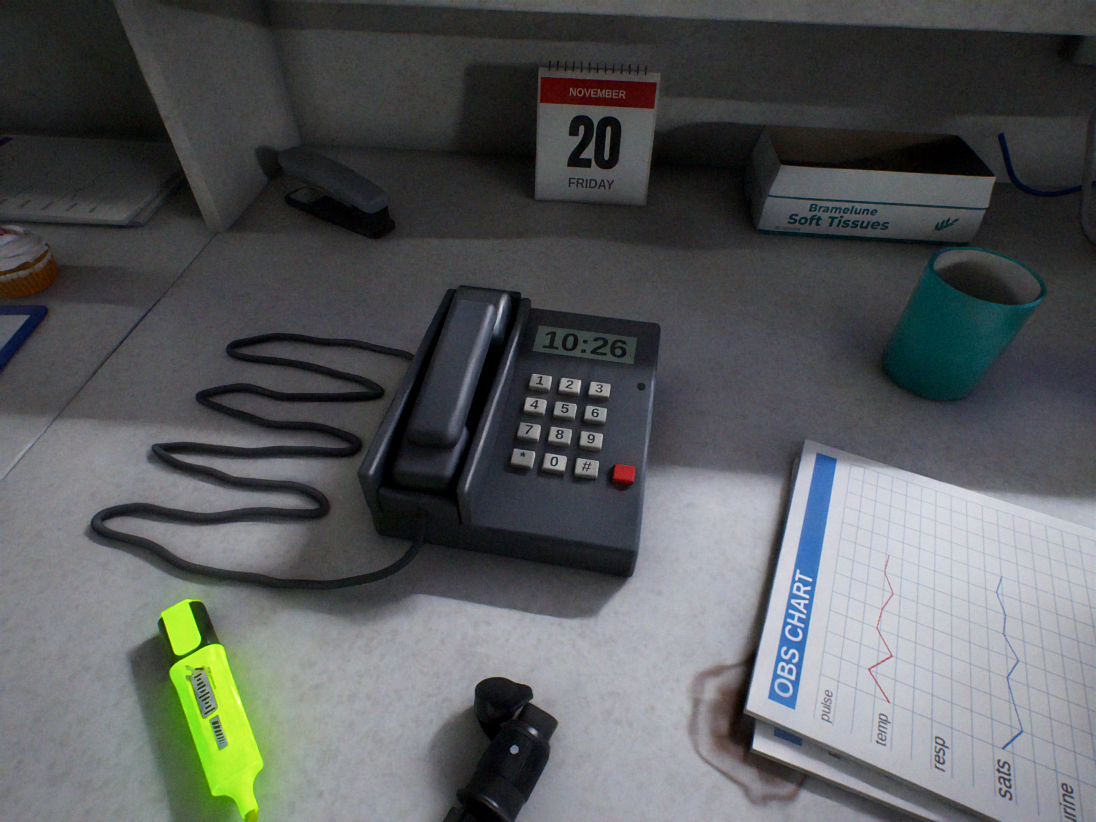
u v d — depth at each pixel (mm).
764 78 713
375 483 364
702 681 343
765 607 375
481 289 453
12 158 747
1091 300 600
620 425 417
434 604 373
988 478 446
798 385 510
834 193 635
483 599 376
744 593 381
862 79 704
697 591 382
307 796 302
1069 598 368
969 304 436
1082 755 309
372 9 698
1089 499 434
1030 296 456
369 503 376
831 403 497
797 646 346
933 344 469
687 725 328
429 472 366
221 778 291
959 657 343
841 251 654
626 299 588
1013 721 320
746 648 357
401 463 370
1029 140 735
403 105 771
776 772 312
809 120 741
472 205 709
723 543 405
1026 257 652
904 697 327
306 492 424
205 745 301
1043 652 345
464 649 354
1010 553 389
